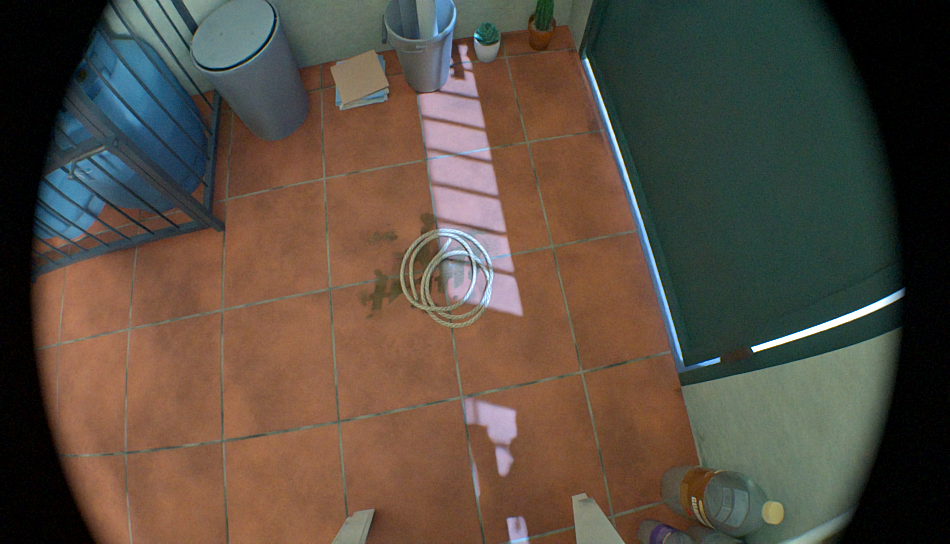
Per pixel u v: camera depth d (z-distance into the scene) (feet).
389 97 3.785
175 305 3.195
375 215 3.419
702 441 2.754
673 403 2.949
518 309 3.171
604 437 2.886
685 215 2.686
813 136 1.553
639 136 3.129
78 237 3.401
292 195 3.484
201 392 2.986
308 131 3.682
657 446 2.860
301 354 3.076
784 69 1.634
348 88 3.683
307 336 3.117
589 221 3.391
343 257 3.309
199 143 3.303
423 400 2.972
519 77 3.847
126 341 3.102
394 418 2.936
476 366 3.043
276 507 2.749
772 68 1.707
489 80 3.837
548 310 3.167
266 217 3.424
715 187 2.320
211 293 3.224
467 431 2.907
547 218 3.401
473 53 3.942
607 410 2.942
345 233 3.372
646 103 2.934
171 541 2.652
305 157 3.598
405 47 3.250
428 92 3.798
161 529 2.674
